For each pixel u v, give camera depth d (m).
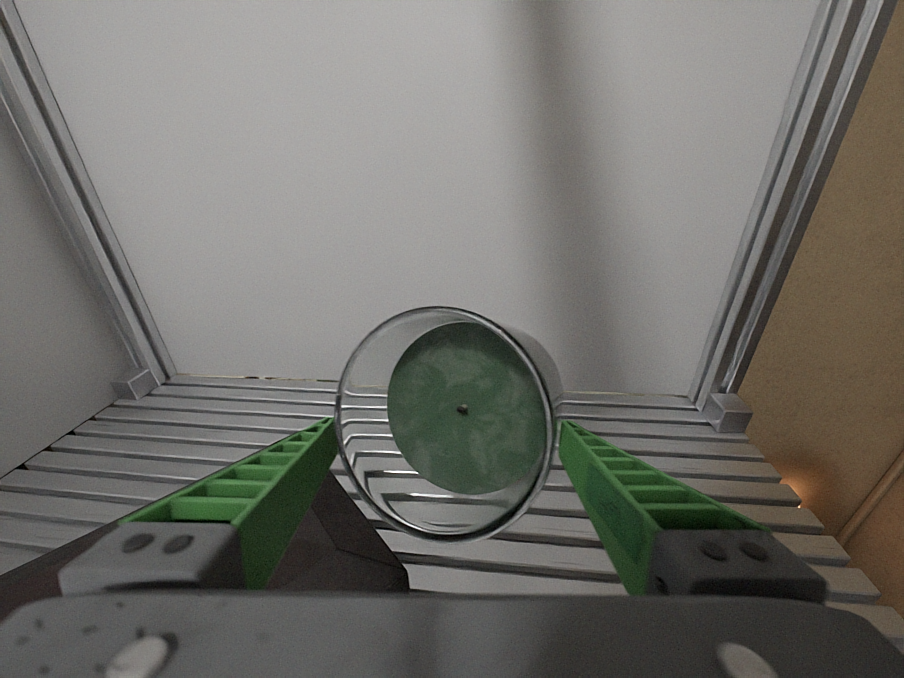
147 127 0.443
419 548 0.342
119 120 0.443
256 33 0.386
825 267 0.492
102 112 0.441
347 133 0.423
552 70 0.373
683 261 0.449
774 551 0.068
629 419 0.500
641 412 0.508
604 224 0.439
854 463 0.649
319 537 0.209
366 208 0.461
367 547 0.217
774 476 0.404
